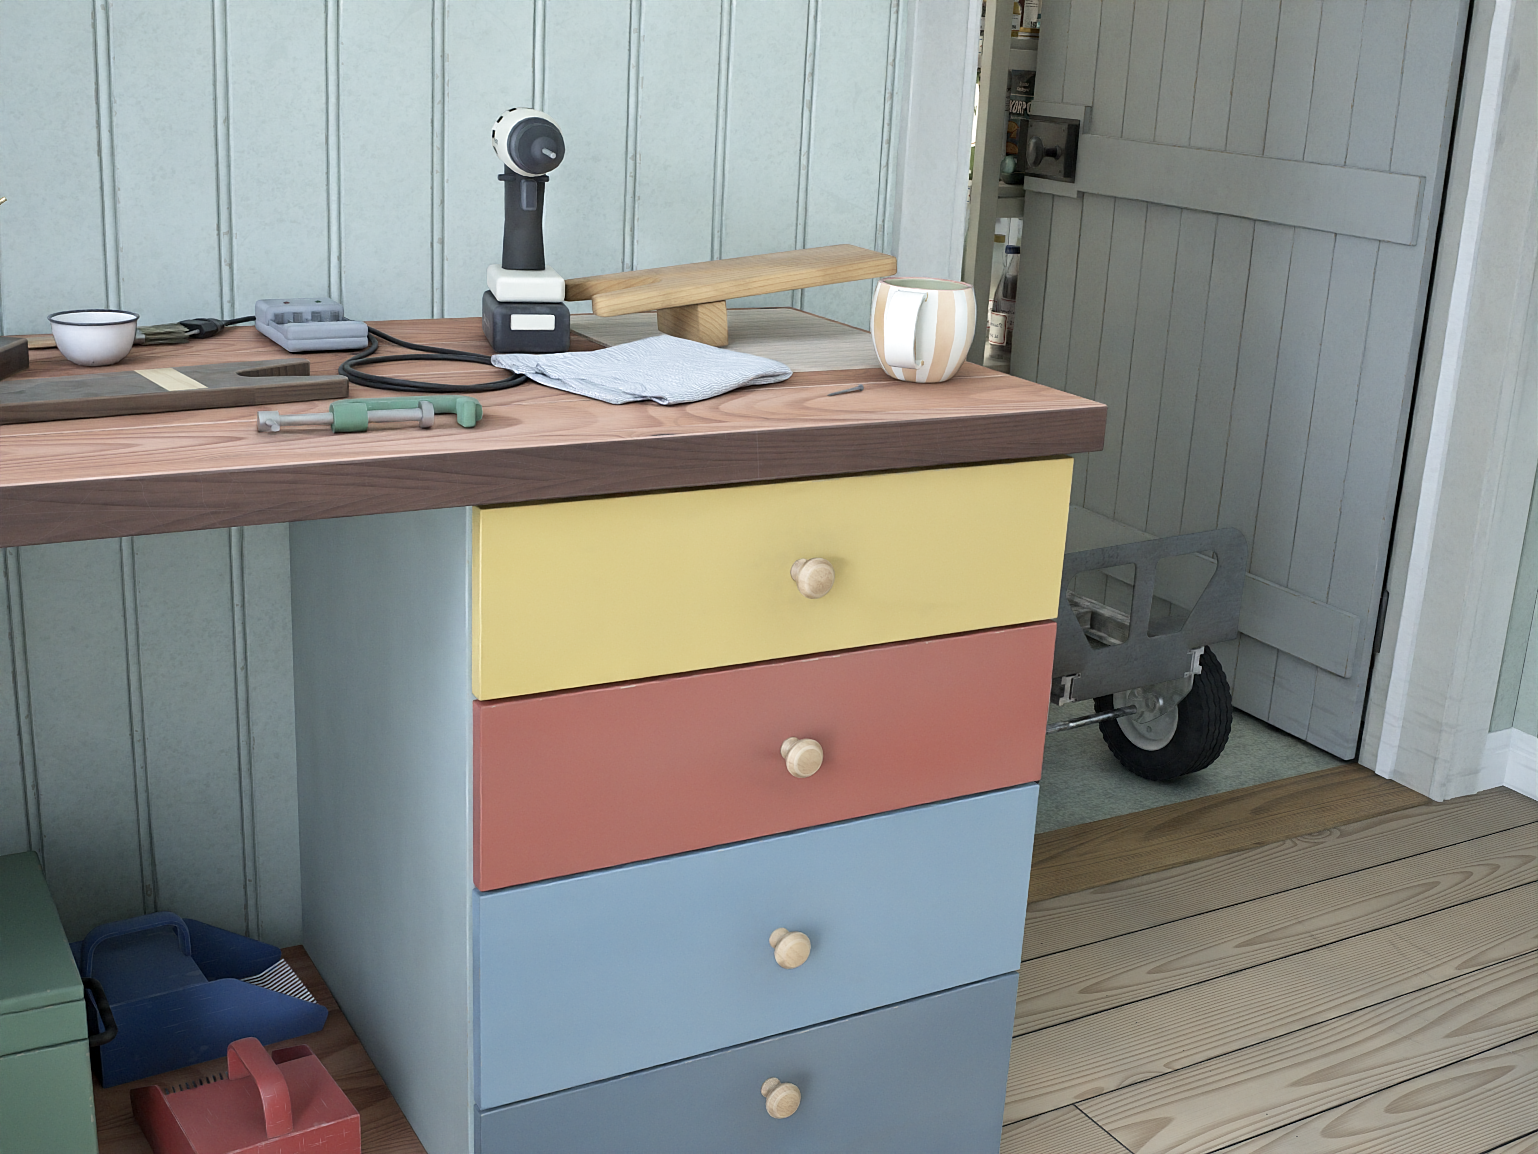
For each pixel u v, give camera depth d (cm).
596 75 182.7
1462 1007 225.2
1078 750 303.0
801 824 150.9
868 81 199.0
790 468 138.8
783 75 193.5
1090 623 292.1
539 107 180.6
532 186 160.6
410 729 147.0
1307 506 303.2
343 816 169.2
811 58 194.6
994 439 148.2
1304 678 307.8
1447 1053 214.3
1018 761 161.5
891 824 156.0
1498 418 271.2
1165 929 242.1
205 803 183.6
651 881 144.7
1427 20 270.2
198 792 182.9
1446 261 275.7
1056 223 354.3
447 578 134.5
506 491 127.2
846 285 205.2
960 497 149.5
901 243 205.2
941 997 165.2
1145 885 254.8
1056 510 155.3
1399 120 277.1
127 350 147.6
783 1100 154.6
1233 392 316.0
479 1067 141.6
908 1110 167.3
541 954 141.3
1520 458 274.7
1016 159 367.7
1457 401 276.7
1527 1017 223.3
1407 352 280.8
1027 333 366.2
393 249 177.1
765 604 142.6
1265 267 305.9
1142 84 328.0
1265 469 311.0
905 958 161.5
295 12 165.8
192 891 185.6
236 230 168.8
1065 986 226.0
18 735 171.8
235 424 128.9
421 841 147.6
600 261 188.9
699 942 149.0
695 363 153.6
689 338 169.0
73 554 169.7
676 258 193.3
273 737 185.4
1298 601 305.1
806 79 195.3
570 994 143.8
